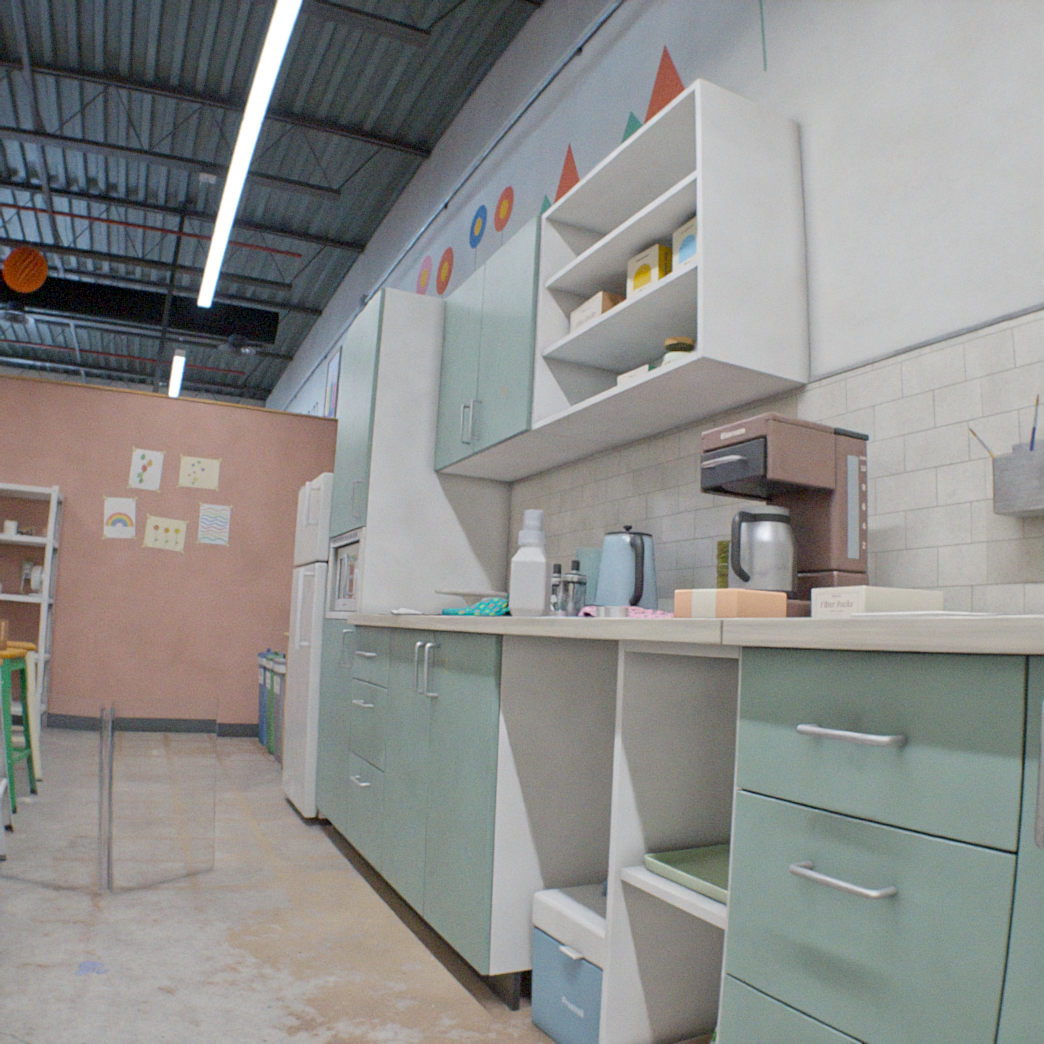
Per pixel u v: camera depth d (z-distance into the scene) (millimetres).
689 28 2360
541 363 2393
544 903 1671
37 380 5181
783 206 1832
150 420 5544
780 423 1395
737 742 1091
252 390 10753
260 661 5496
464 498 3132
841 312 1741
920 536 1501
